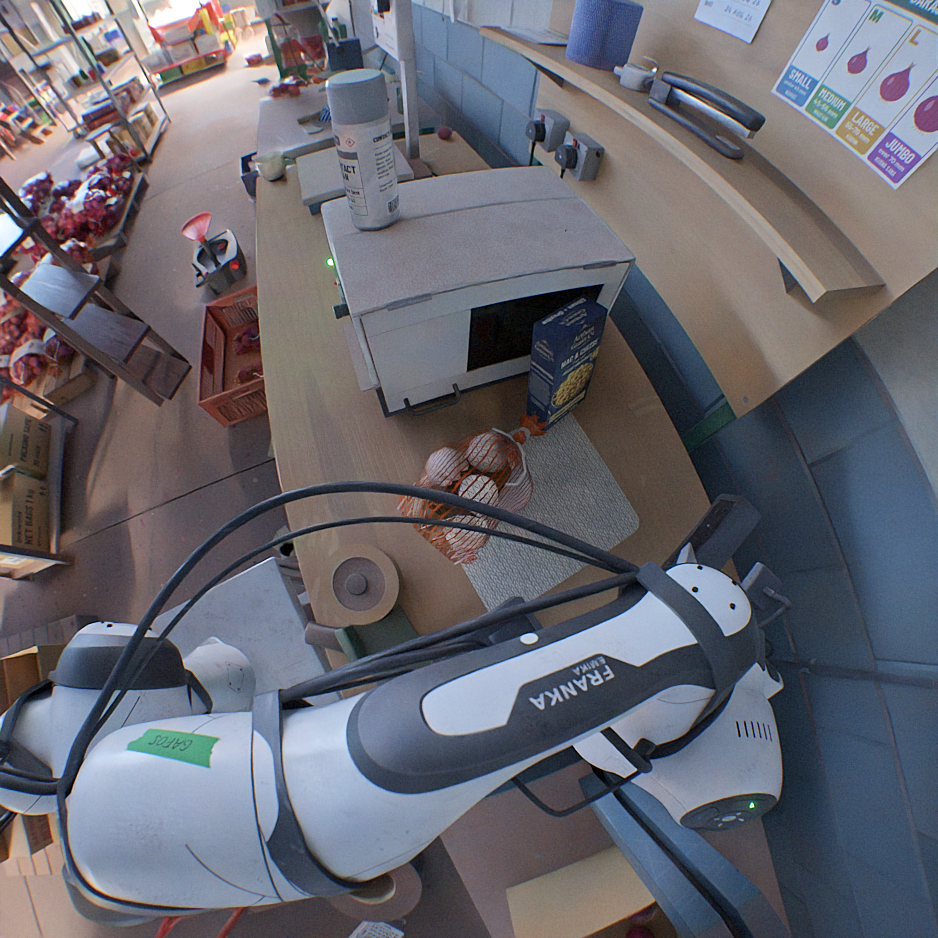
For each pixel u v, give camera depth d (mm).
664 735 191
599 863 443
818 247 238
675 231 515
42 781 96
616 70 336
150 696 177
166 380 1515
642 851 297
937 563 292
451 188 463
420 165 842
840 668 449
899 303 275
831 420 436
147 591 1318
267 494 1484
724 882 205
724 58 264
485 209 446
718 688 157
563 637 181
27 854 618
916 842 285
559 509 597
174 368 1536
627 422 653
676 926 205
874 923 323
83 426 1554
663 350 815
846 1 134
